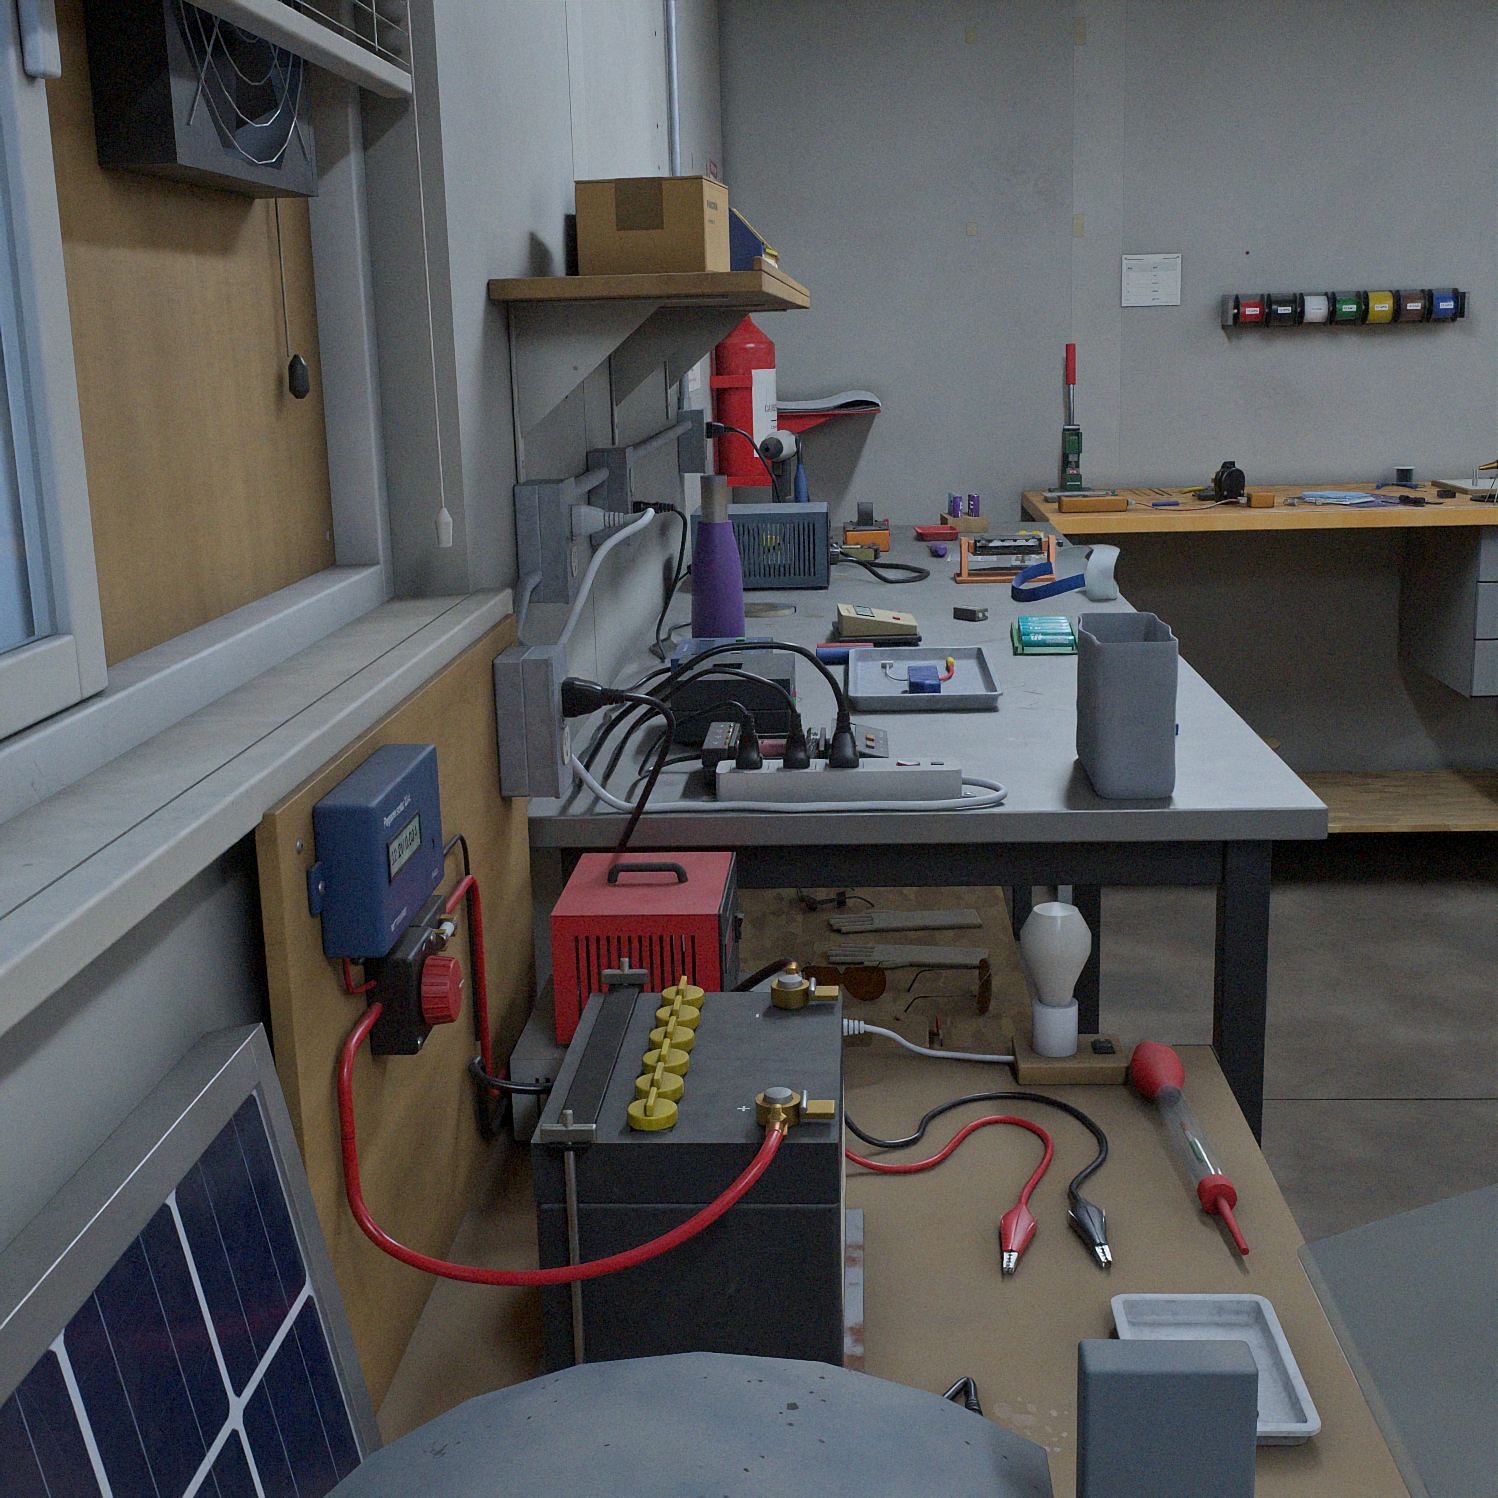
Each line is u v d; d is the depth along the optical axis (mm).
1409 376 4543
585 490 2030
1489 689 4068
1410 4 4358
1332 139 4434
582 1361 1064
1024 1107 1490
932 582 3051
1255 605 4687
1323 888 4369
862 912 3701
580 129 2198
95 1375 696
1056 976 1523
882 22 4435
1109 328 4559
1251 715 4749
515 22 1791
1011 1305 1191
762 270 1640
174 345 1161
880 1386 276
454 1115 1302
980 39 4431
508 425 1725
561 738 1485
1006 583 3014
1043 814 1611
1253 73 4412
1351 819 4276
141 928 837
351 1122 1011
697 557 2462
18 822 839
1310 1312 1172
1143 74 4427
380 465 1506
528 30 1862
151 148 1045
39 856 782
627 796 1699
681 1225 988
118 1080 809
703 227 1851
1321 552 4649
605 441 2378
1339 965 3851
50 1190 740
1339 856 4623
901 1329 1166
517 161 1791
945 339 4589
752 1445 256
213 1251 815
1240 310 4437
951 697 2023
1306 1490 995
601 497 2219
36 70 882
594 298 1706
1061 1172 1374
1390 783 4591
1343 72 4400
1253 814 1600
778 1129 1018
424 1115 1215
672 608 2847
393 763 1066
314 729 1022
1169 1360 249
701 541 2457
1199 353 4560
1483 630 4041
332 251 1456
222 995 940
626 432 2592
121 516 1074
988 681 2150
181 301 1174
